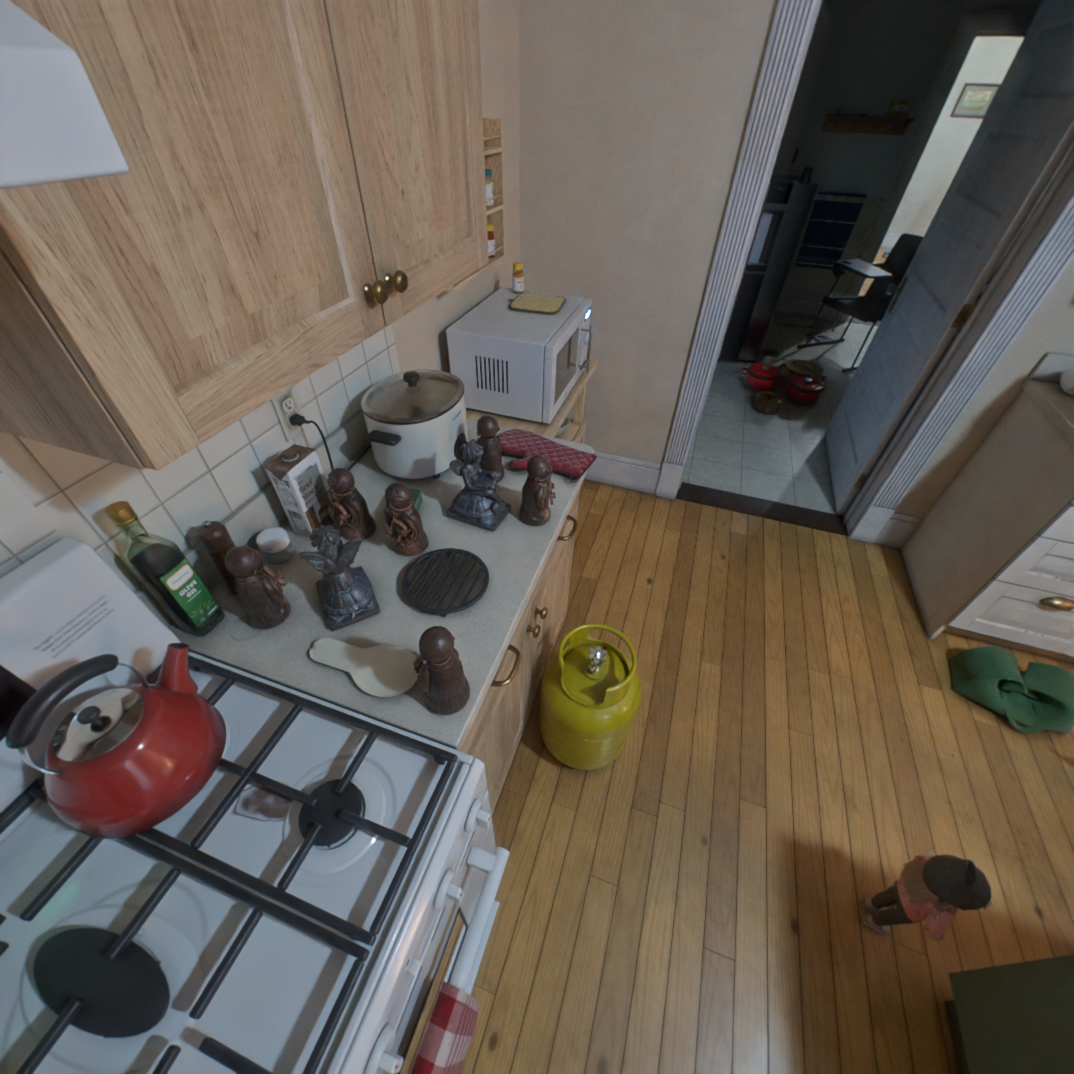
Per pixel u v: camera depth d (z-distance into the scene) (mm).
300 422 1084
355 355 1255
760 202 1760
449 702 785
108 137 277
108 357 447
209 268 518
